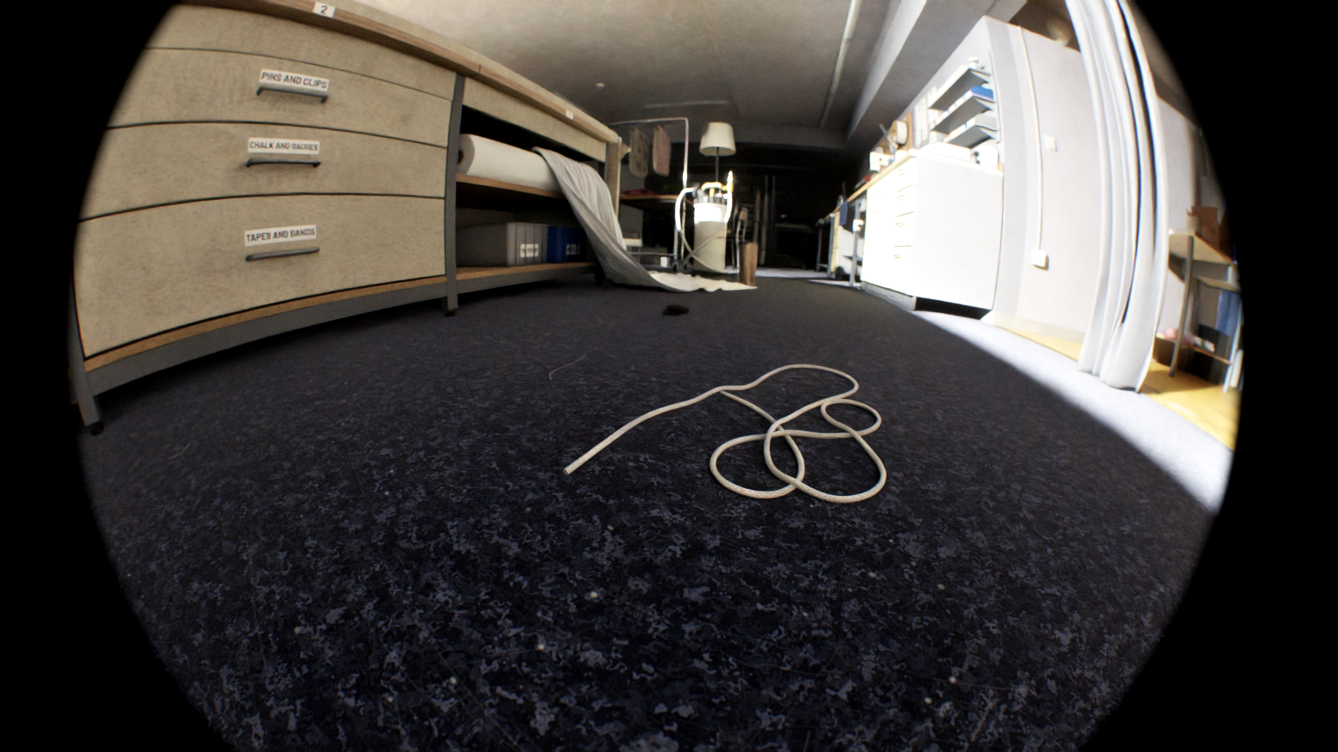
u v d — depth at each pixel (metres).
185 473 0.147
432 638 0.133
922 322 1.297
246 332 0.397
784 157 6.457
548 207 1.760
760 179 8.435
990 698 0.072
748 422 0.425
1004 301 1.413
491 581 0.184
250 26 0.196
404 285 0.784
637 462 0.337
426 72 0.661
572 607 0.175
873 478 0.301
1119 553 0.099
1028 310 1.353
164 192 0.172
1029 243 1.268
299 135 0.416
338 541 0.176
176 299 0.240
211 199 0.291
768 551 0.224
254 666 0.058
